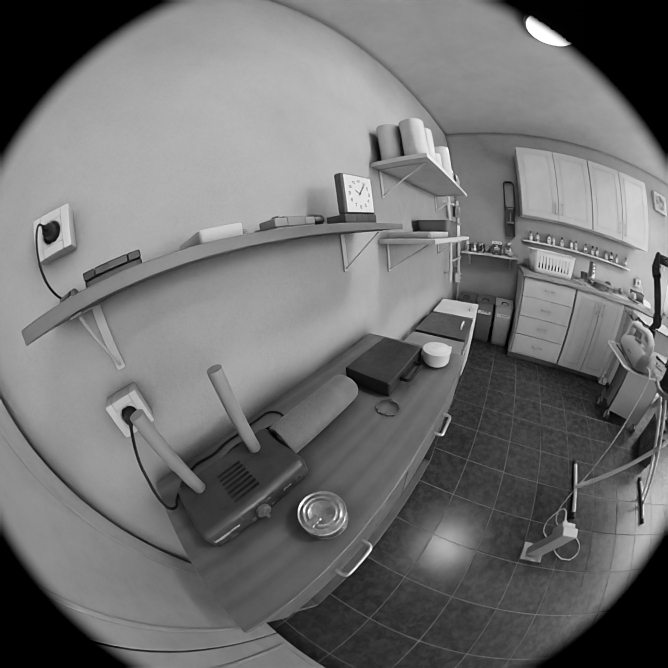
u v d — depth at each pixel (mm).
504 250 1835
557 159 754
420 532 748
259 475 355
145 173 238
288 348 660
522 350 1670
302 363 720
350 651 244
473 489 870
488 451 1048
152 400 373
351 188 495
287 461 383
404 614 387
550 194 1016
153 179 258
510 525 603
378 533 739
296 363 699
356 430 514
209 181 352
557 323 1318
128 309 305
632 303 617
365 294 913
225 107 281
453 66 430
